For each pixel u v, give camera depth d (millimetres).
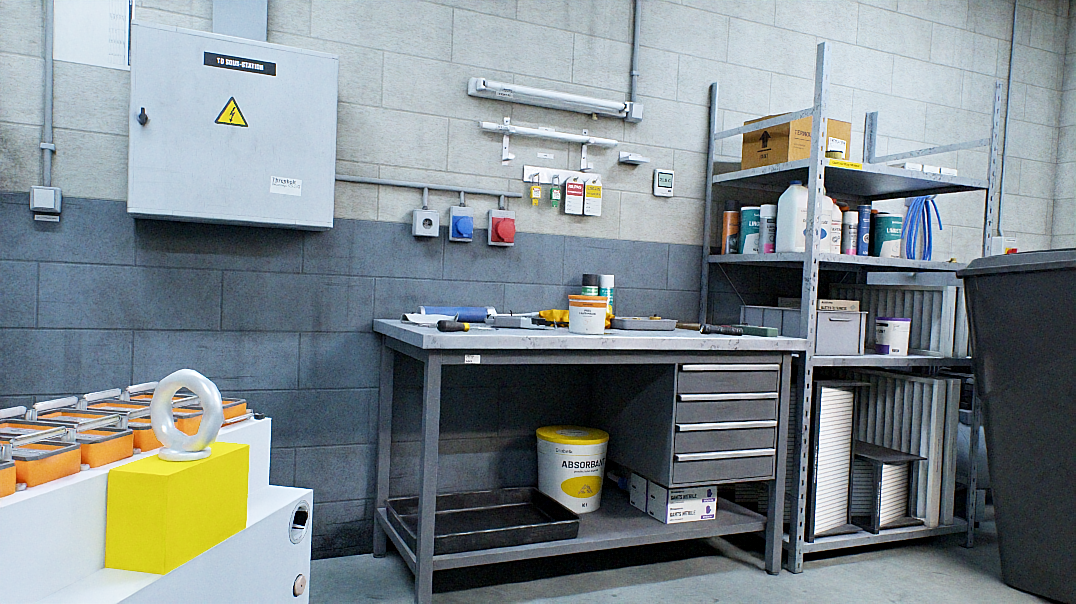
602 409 2801
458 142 2675
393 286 2601
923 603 2415
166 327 2312
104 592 514
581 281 2910
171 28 2093
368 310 2568
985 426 2658
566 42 2836
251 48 2181
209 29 2325
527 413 2838
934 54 3661
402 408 2634
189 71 2117
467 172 2695
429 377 2034
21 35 2129
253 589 667
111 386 2258
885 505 2851
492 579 2431
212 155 2150
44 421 621
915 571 2694
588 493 2609
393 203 2587
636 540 2393
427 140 2628
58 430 546
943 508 2946
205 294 2353
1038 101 3999
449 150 2663
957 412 2944
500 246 2761
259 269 2416
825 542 2665
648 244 3031
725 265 3197
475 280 2726
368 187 2549
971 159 3807
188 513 570
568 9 2833
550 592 2350
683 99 3069
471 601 2259
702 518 2597
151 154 2087
